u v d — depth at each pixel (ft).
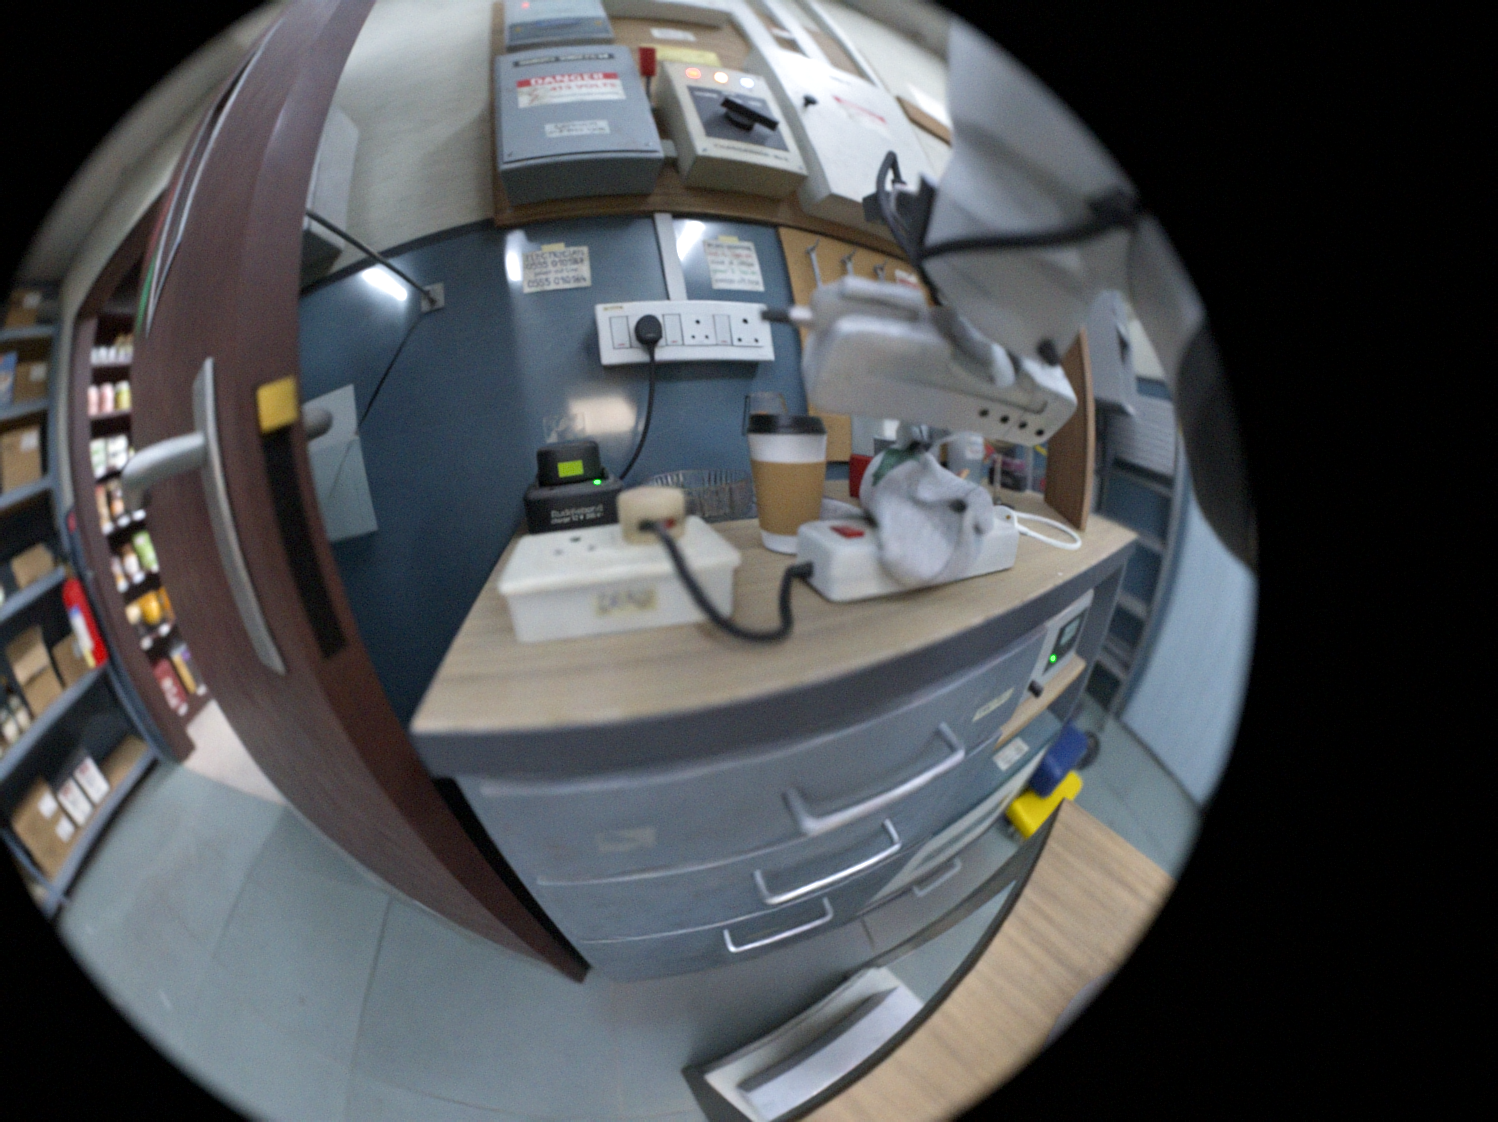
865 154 0.805
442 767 0.513
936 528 0.552
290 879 1.938
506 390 1.644
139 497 0.329
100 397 1.727
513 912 0.944
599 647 0.656
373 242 1.273
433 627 2.043
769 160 0.916
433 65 0.665
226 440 0.383
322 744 0.642
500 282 1.448
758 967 1.416
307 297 1.332
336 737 0.569
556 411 1.692
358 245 0.748
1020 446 1.750
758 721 0.503
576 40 0.574
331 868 2.219
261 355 0.353
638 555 0.689
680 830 0.602
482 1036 1.006
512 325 1.533
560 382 1.645
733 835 0.627
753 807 0.593
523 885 2.357
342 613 0.555
